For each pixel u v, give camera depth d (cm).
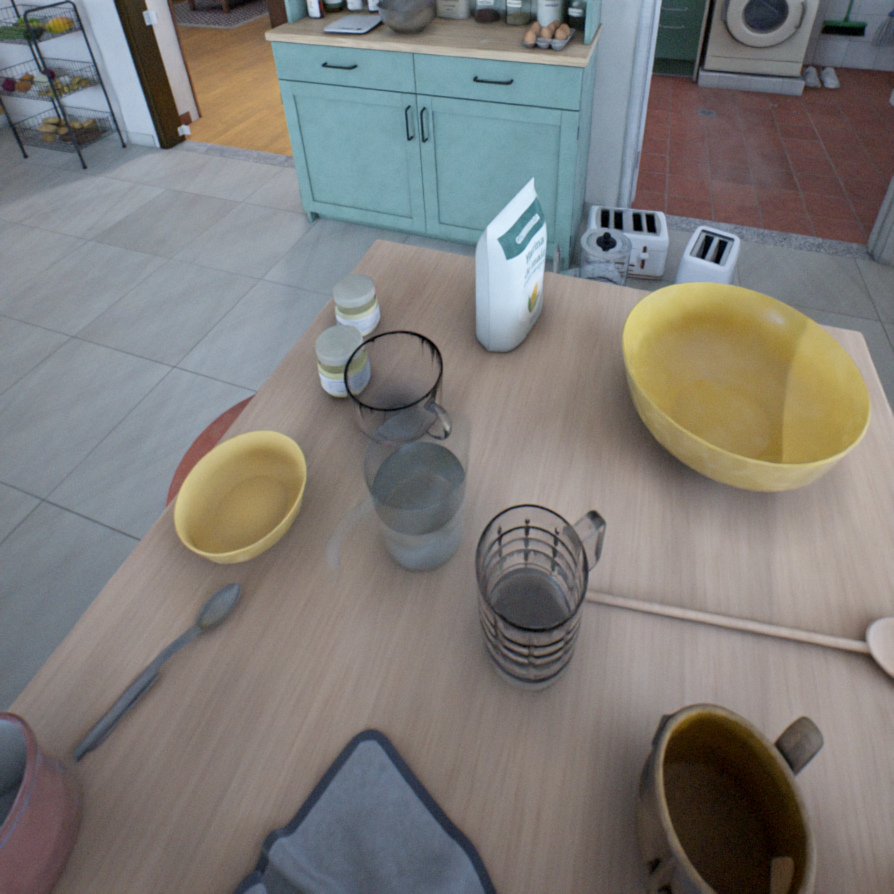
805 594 48.9
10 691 113.5
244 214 264.5
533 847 36.8
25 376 183.4
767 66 377.8
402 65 201.3
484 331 72.9
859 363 70.6
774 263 225.1
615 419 64.4
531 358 72.4
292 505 55.7
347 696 43.6
